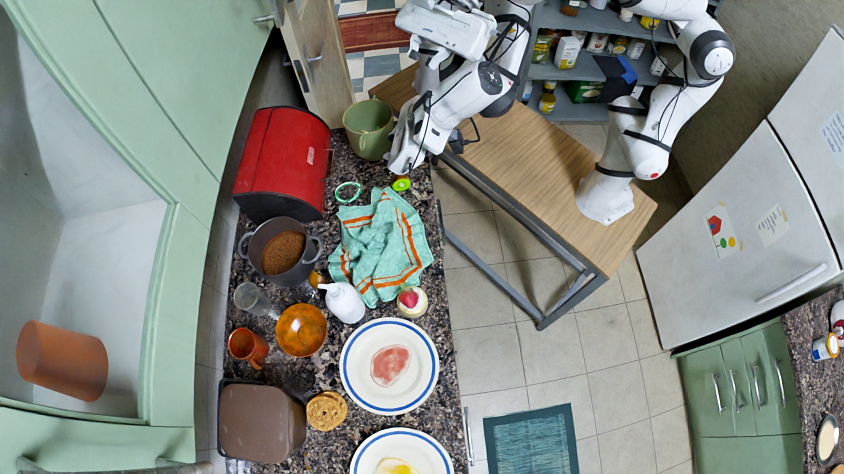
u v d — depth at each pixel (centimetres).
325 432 74.6
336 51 177.5
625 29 155.7
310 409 74.1
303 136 99.4
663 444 138.9
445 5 94.1
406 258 94.3
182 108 27.8
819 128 58.7
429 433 74.7
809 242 68.9
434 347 82.1
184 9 25.6
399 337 84.5
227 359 78.6
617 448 141.1
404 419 76.3
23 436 7.6
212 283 78.2
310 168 97.8
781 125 74.7
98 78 16.1
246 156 91.0
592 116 221.1
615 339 166.9
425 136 66.2
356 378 79.4
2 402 7.1
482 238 194.9
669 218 199.1
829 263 60.4
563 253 175.1
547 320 153.6
